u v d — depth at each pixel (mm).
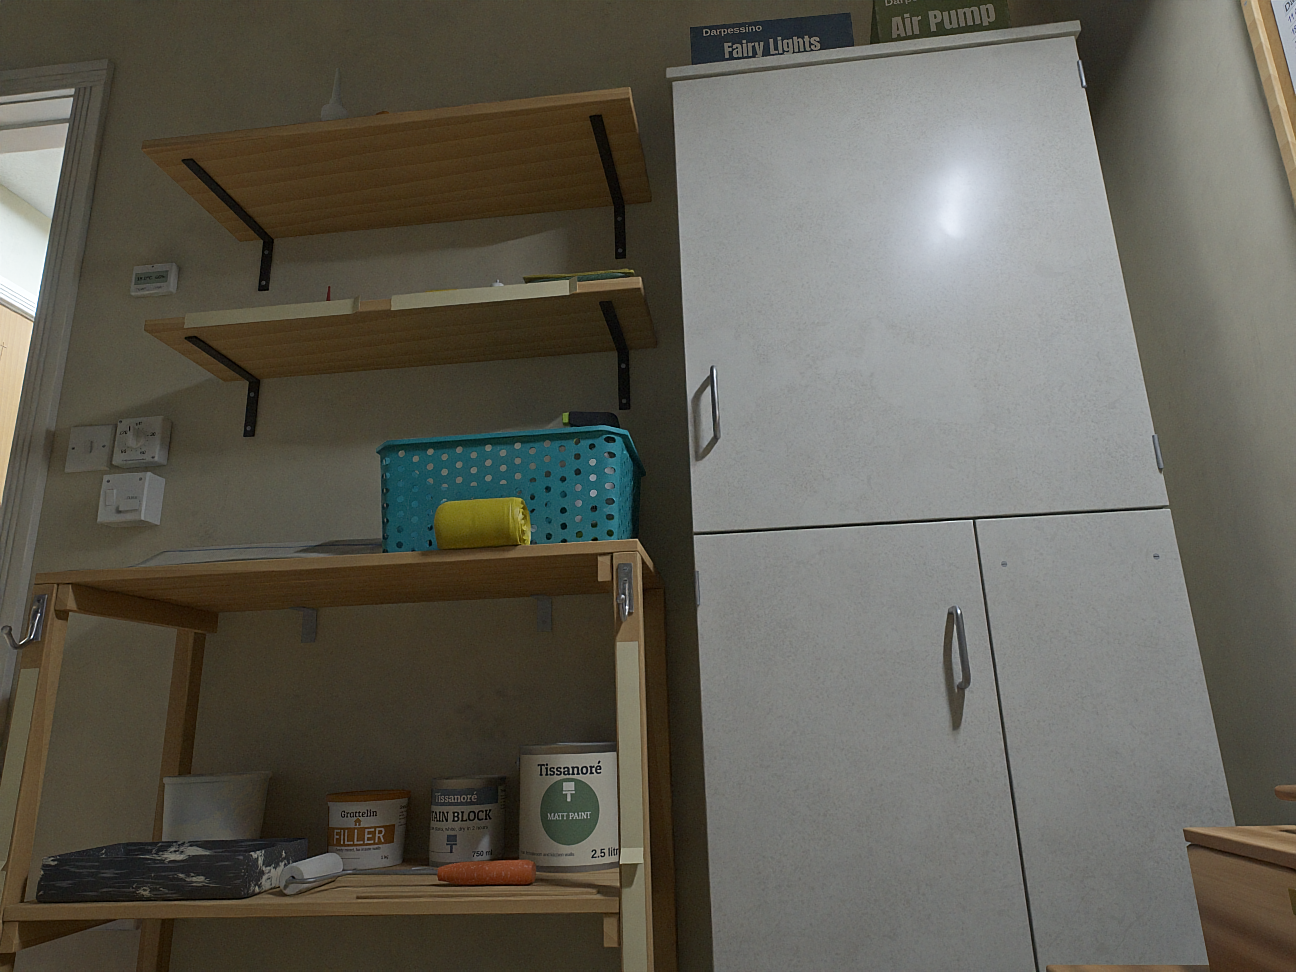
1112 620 1046
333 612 1438
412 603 1426
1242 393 1065
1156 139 1235
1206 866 736
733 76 1321
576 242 1574
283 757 1383
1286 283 968
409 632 1414
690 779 1300
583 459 1156
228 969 1306
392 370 1548
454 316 1358
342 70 1745
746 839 1028
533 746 1175
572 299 1316
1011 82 1261
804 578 1103
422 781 1347
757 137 1287
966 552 1088
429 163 1448
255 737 1397
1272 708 1045
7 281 2639
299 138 1377
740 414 1173
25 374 1615
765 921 1002
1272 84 947
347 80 1737
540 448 1166
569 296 1307
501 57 1707
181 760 1351
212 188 1487
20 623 1496
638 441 1456
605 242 1567
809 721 1056
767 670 1078
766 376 1183
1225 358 1096
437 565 1094
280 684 1416
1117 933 958
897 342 1174
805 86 1301
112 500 1489
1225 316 1091
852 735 1046
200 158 1418
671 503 1420
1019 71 1265
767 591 1104
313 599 1332
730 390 1184
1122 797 993
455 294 1321
